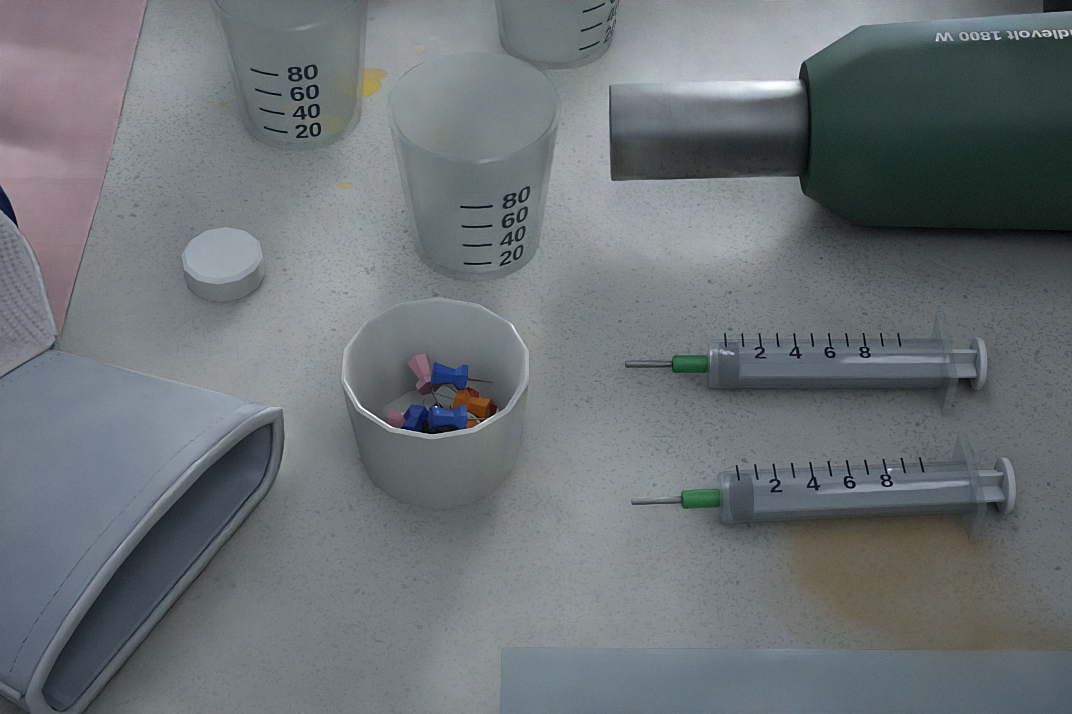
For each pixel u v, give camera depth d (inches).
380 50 28.97
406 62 28.77
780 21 29.56
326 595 21.88
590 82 28.47
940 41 24.56
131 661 21.23
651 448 23.47
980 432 23.70
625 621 21.67
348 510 22.75
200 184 26.80
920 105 24.19
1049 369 24.46
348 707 20.84
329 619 21.65
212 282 24.92
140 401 21.95
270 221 26.28
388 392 23.67
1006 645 21.48
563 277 25.56
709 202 26.63
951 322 25.03
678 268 25.70
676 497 22.46
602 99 28.19
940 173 24.42
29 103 27.92
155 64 28.69
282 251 25.86
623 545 22.42
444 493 22.51
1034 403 24.04
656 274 25.61
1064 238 26.18
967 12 29.77
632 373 24.35
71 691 20.70
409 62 28.77
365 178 26.92
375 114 27.91
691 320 25.01
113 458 21.02
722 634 21.55
